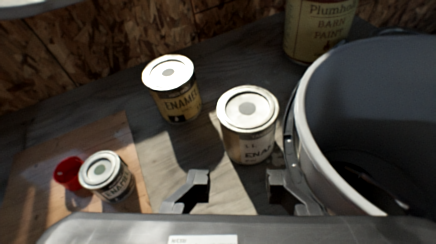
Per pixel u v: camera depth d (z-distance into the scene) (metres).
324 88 0.349
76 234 0.117
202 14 0.739
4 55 0.596
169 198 0.146
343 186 0.205
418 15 1.241
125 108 0.644
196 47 0.779
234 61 0.711
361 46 0.324
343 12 0.536
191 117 0.581
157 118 0.608
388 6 1.088
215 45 0.773
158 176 0.507
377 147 0.460
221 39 0.789
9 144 0.614
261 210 0.439
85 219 0.125
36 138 0.616
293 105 0.344
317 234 0.111
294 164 0.311
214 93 0.639
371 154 0.473
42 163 0.560
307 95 0.303
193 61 0.735
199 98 0.582
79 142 0.586
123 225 0.121
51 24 0.587
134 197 0.481
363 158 0.471
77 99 0.692
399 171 0.445
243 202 0.452
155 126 0.593
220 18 0.774
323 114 0.398
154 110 0.627
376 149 0.465
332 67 0.329
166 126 0.588
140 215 0.127
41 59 0.633
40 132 0.627
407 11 1.177
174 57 0.551
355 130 0.451
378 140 0.449
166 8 0.680
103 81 0.727
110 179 0.424
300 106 0.265
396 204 0.312
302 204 0.139
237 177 0.483
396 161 0.447
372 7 1.046
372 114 0.416
